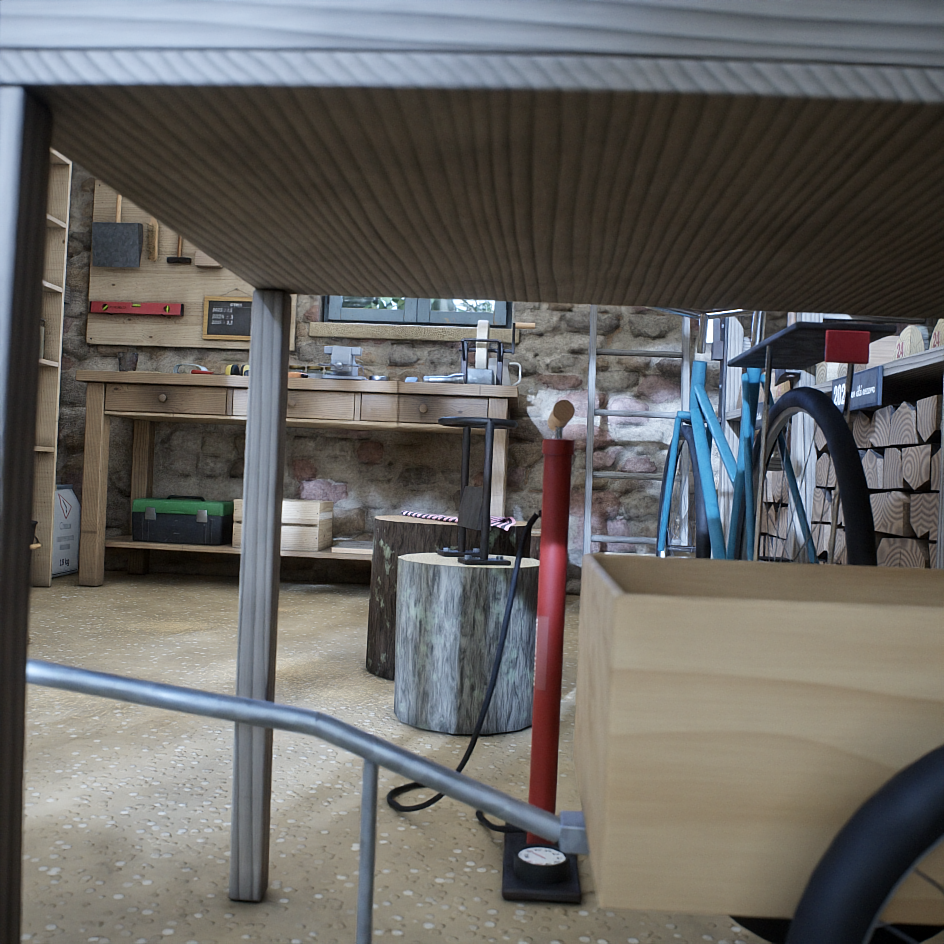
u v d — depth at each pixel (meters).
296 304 4.300
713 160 0.601
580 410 4.255
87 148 0.626
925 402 1.808
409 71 0.506
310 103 0.535
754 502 1.749
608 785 0.639
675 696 0.636
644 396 4.247
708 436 2.407
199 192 0.722
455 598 1.886
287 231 0.834
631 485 4.245
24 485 0.543
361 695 2.171
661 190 0.669
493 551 2.321
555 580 1.255
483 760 1.720
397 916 1.095
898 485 1.940
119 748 1.685
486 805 0.807
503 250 0.873
